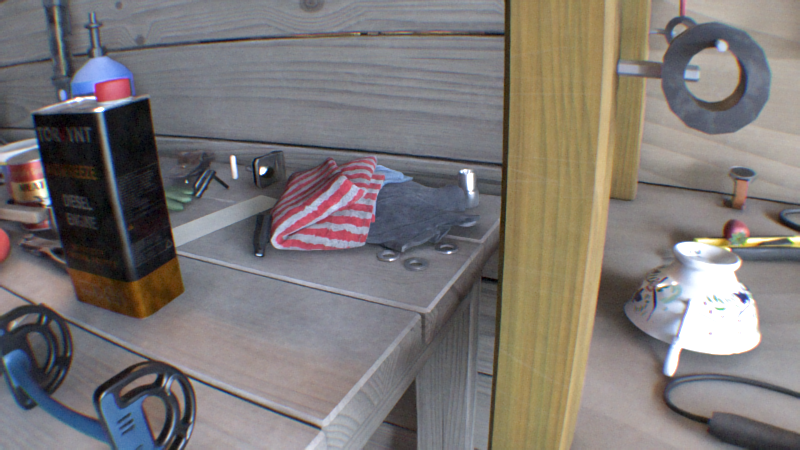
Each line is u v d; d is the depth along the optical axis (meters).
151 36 0.956
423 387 0.829
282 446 0.326
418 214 0.609
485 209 0.695
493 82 0.712
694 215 0.548
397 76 0.770
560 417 0.229
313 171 0.645
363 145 0.837
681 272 0.338
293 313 0.476
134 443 0.278
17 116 1.294
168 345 0.431
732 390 0.291
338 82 0.817
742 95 0.162
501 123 0.728
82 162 0.420
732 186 0.600
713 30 0.157
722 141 0.588
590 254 0.198
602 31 0.167
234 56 0.887
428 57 0.739
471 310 0.740
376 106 0.803
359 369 0.400
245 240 0.627
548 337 0.218
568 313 0.210
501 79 0.705
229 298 0.503
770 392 0.285
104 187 0.420
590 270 0.201
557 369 0.221
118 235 0.436
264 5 0.823
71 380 0.382
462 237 0.617
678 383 0.301
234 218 0.692
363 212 0.586
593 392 0.304
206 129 0.975
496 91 0.715
